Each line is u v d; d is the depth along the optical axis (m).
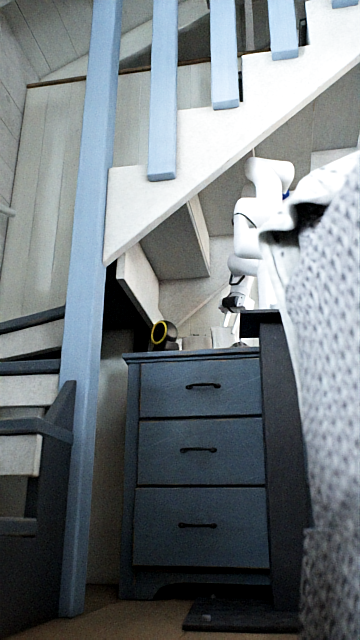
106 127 1.803
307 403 0.762
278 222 0.977
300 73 1.773
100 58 1.918
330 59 1.771
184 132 1.778
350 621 0.583
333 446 0.580
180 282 2.425
